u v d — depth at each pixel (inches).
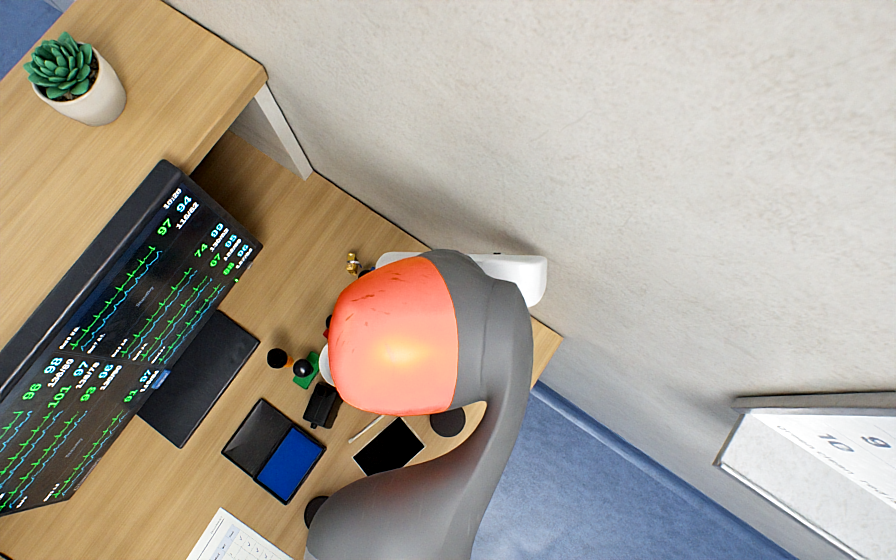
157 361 33.42
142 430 37.84
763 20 9.86
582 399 56.12
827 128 10.97
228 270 34.55
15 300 25.68
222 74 27.82
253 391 38.16
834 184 12.08
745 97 11.54
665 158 14.90
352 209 40.70
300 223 40.60
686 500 63.36
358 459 36.94
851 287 14.74
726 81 11.49
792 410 22.55
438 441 37.09
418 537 15.88
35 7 79.97
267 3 21.81
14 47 78.68
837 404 19.86
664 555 62.26
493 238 29.72
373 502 16.55
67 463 31.27
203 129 27.21
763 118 11.72
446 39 16.43
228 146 42.07
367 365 16.27
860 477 24.79
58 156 27.15
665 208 16.99
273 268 39.95
